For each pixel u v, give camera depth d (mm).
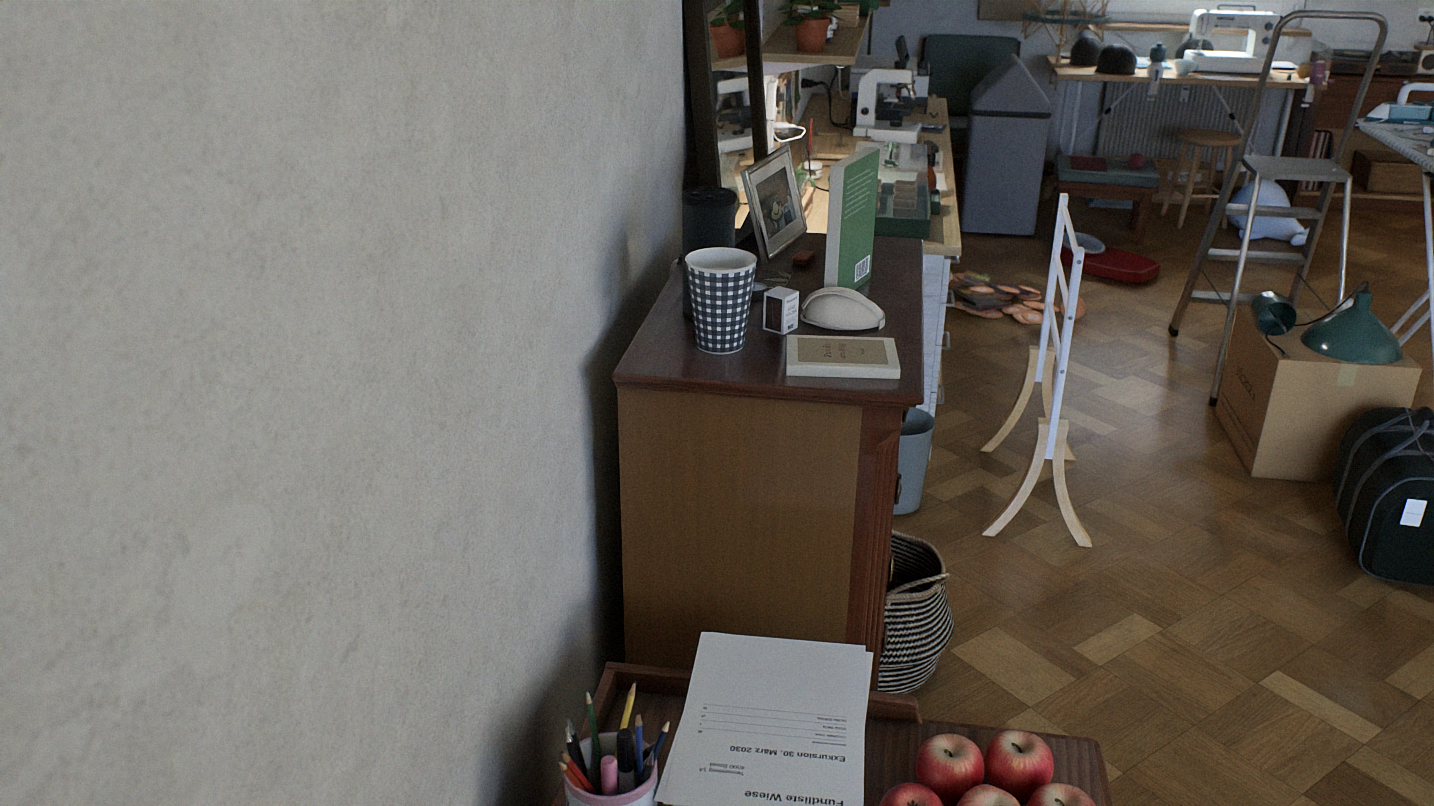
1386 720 2570
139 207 621
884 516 1581
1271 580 3063
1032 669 2717
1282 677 2701
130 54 604
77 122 569
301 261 797
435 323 1043
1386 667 2739
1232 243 5740
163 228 643
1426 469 2953
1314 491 3497
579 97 1453
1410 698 2639
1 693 548
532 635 1431
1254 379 3601
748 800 1212
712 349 1558
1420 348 4533
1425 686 2677
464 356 1123
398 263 955
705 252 1573
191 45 655
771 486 1567
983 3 6476
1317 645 2812
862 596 1619
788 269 1886
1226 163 5854
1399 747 2492
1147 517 3349
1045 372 3547
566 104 1399
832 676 1396
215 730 735
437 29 997
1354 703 2621
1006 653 2770
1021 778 1297
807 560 1608
